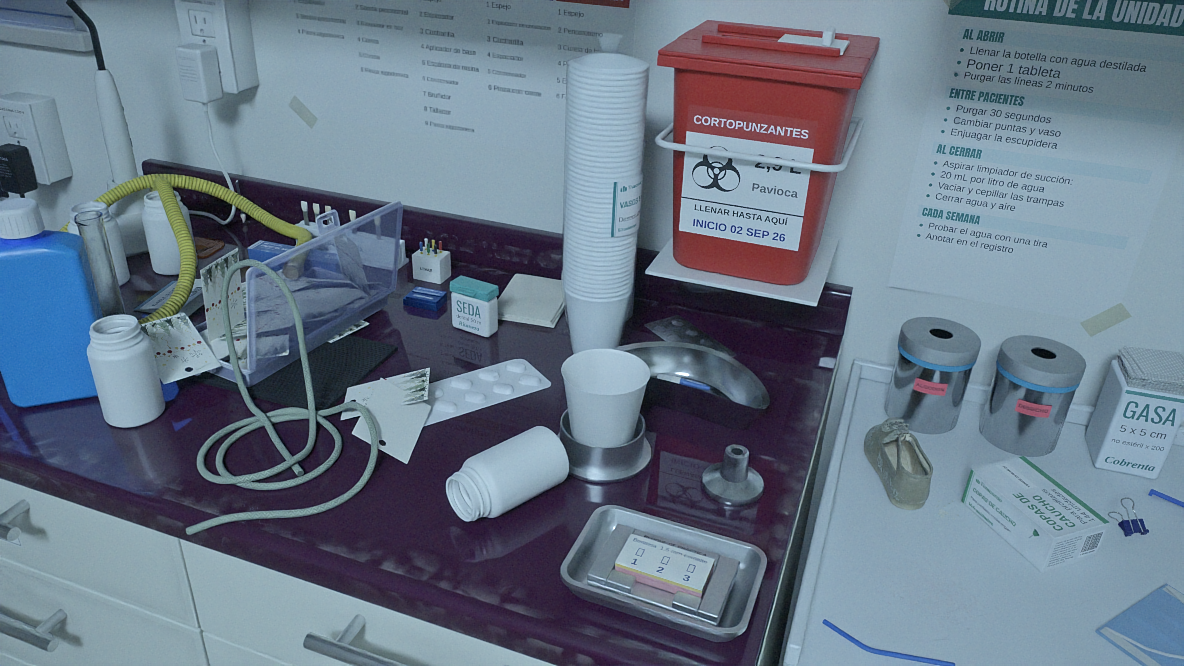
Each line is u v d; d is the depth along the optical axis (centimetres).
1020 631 65.3
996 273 88.2
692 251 82.3
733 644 56.8
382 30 100.4
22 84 123.9
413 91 102.4
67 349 75.2
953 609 66.9
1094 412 85.4
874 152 87.3
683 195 79.8
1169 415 78.6
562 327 92.7
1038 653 63.6
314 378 81.6
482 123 101.1
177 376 77.5
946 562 71.4
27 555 81.2
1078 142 80.5
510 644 58.6
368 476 69.1
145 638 80.2
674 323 93.9
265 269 72.7
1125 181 80.5
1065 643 64.5
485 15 95.3
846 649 63.2
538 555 63.2
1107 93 78.0
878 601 67.4
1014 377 81.8
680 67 73.4
